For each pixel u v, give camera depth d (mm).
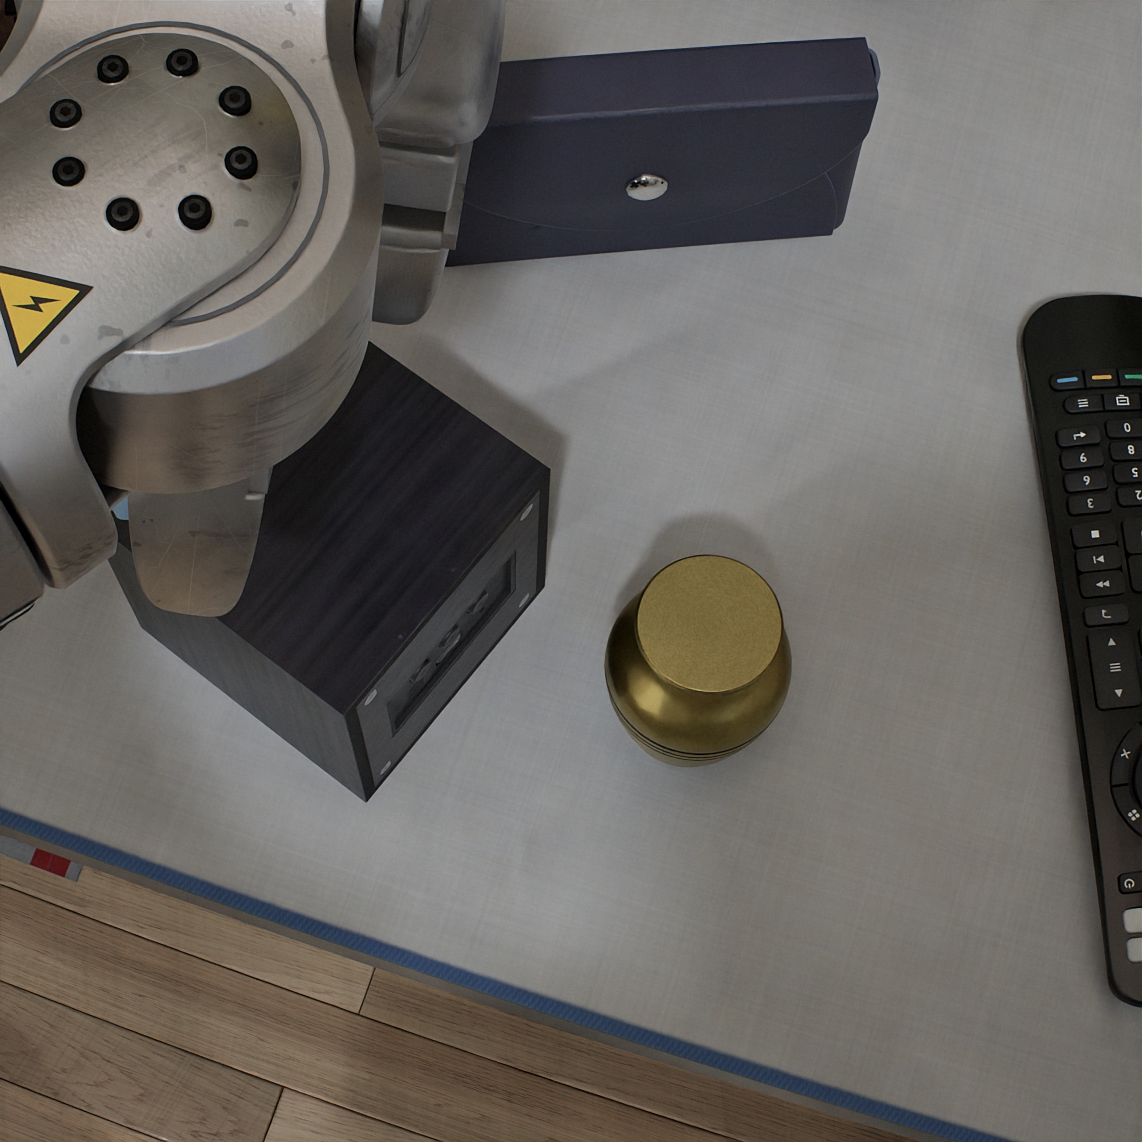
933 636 570
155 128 237
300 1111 1208
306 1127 1205
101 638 564
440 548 489
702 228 602
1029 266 614
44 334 230
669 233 602
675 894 542
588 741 557
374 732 509
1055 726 561
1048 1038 529
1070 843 549
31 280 230
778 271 610
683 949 537
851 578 575
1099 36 646
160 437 255
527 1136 1206
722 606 490
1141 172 628
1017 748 558
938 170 625
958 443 591
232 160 238
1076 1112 522
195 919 1249
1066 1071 526
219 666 530
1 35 437
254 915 539
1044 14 649
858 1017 531
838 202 599
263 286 243
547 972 534
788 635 569
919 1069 526
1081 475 569
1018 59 642
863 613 572
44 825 544
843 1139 1209
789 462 588
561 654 565
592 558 576
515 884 542
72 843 543
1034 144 630
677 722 501
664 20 643
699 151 552
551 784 552
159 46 245
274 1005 1231
